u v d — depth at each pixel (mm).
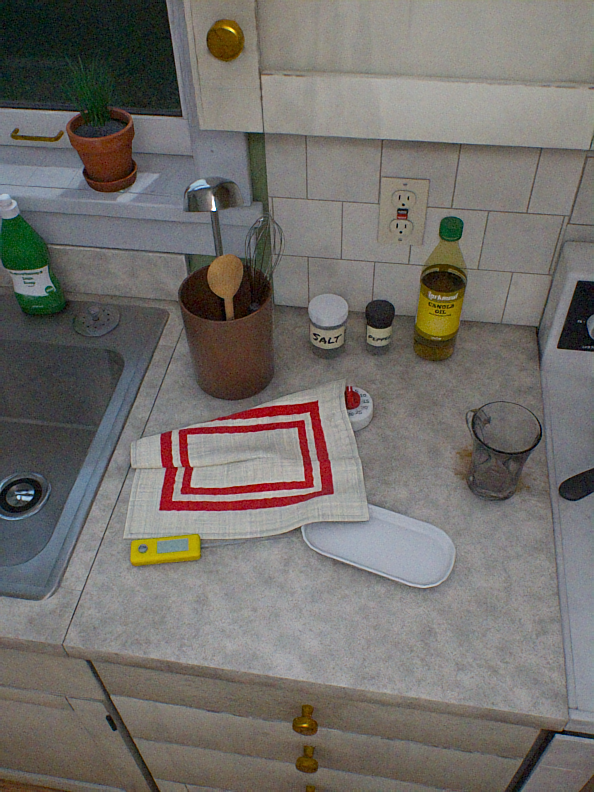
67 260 1300
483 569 954
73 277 1327
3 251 1211
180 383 1192
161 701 1027
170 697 1010
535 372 1185
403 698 855
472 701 843
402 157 1073
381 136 706
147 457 1073
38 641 907
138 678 978
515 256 1163
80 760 1381
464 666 870
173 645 898
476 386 1168
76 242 1271
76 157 1277
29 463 1347
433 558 961
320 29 652
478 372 1189
